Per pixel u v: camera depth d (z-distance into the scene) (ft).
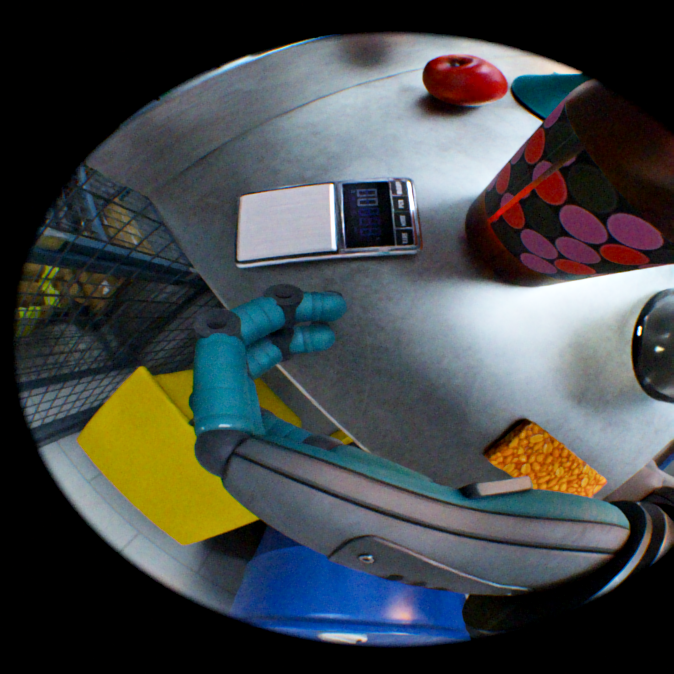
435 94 0.587
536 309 0.700
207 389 0.228
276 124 0.633
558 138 0.246
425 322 0.690
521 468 0.677
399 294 0.683
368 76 0.598
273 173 0.647
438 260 0.682
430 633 0.848
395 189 0.606
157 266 2.067
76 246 1.121
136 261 1.780
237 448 0.194
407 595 1.187
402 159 0.660
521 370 0.708
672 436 0.758
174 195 0.635
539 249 0.442
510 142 0.667
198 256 0.653
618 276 0.706
